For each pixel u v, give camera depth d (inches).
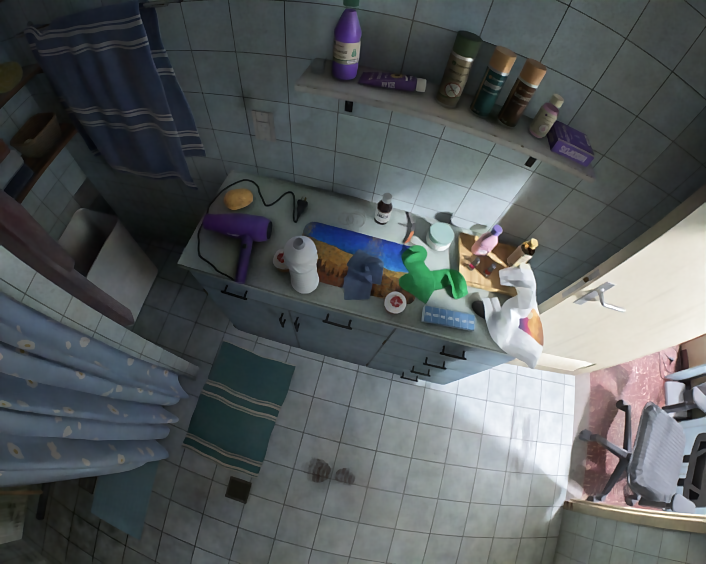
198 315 67.97
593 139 25.10
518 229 40.71
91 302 32.60
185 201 55.01
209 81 30.28
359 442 60.49
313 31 23.64
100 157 46.69
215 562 46.10
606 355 53.50
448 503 56.22
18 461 17.55
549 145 24.08
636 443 48.46
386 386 66.04
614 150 25.03
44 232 22.72
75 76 26.02
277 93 30.78
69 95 28.32
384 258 39.81
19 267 18.31
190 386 61.14
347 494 55.70
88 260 58.32
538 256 44.50
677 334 38.65
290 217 41.17
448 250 41.59
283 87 29.95
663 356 76.15
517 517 55.16
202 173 46.32
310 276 32.55
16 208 18.49
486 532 53.59
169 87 30.31
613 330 42.98
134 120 32.59
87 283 31.47
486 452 61.44
